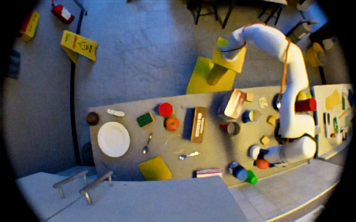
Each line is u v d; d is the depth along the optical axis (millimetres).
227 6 1931
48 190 300
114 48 1956
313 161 844
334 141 788
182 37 1920
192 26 1926
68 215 204
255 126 926
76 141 1874
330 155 772
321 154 873
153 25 1953
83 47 1709
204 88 1849
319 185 512
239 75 1853
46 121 1329
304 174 720
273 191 681
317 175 623
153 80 1897
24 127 971
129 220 224
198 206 265
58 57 1565
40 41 1172
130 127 962
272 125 920
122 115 934
